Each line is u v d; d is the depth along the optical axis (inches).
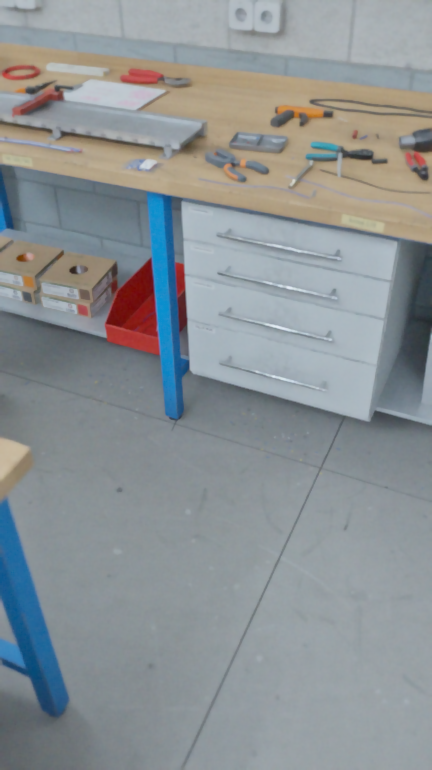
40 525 83.08
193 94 90.89
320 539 80.77
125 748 63.62
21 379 103.76
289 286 73.98
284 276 75.39
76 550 80.25
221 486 87.16
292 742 63.74
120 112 81.15
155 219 77.24
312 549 79.73
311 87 88.77
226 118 84.12
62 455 91.74
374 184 69.55
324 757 62.71
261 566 78.13
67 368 105.52
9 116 81.15
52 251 106.48
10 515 48.98
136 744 63.87
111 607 74.58
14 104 84.56
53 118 80.73
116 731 64.78
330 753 62.96
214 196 70.07
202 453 91.54
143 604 74.78
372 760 62.45
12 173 119.39
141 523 83.01
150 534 81.76
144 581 76.94
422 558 78.54
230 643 71.19
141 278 100.97
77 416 97.40
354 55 85.60
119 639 71.76
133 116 80.74
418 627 72.15
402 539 80.55
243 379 87.00
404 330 93.15
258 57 90.52
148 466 89.96
